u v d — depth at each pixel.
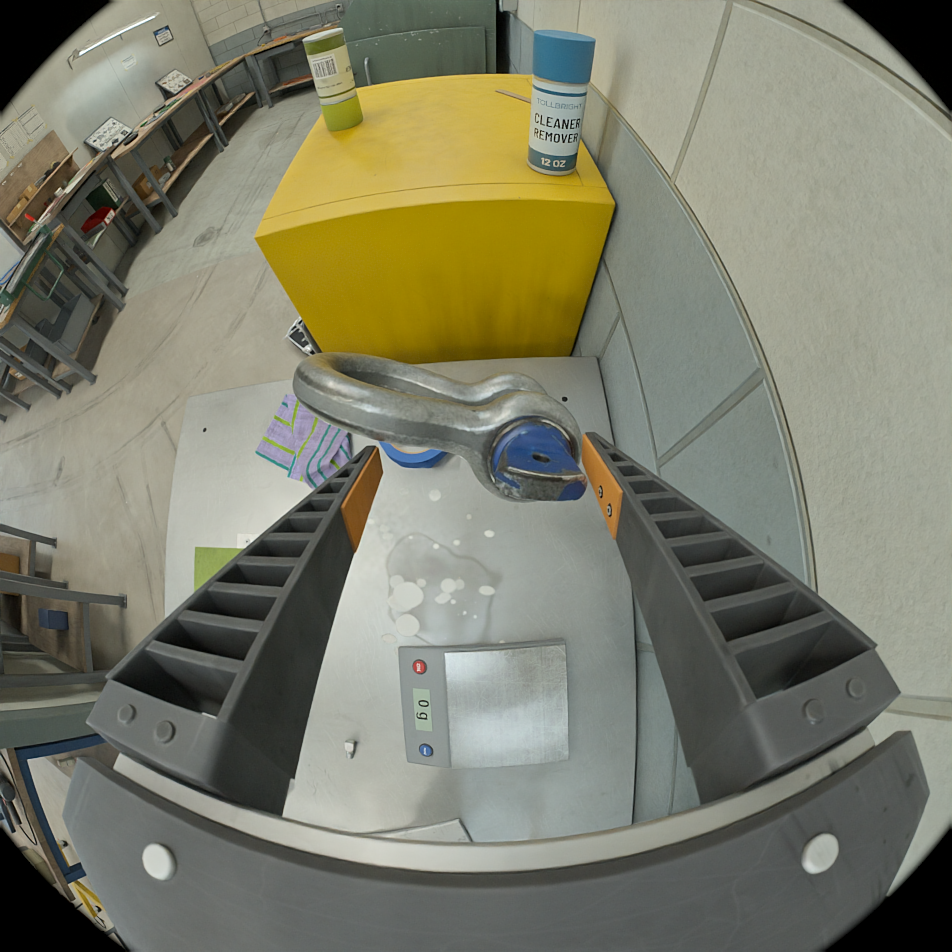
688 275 0.283
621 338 0.470
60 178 1.071
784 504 0.198
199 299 1.820
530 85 0.534
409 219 0.415
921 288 0.073
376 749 0.419
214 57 2.075
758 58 0.096
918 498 0.092
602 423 0.541
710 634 0.057
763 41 0.082
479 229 0.439
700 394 0.298
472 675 0.416
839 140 0.082
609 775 0.398
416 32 0.690
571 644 0.457
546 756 0.382
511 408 0.148
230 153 2.490
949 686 0.053
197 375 1.652
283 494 0.523
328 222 0.400
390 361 0.202
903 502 0.102
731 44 0.107
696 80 0.165
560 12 0.333
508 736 0.392
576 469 0.133
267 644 0.063
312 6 1.859
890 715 0.082
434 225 0.428
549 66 0.257
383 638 0.465
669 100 0.212
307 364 0.150
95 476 1.514
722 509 0.274
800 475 0.181
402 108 0.499
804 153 0.110
